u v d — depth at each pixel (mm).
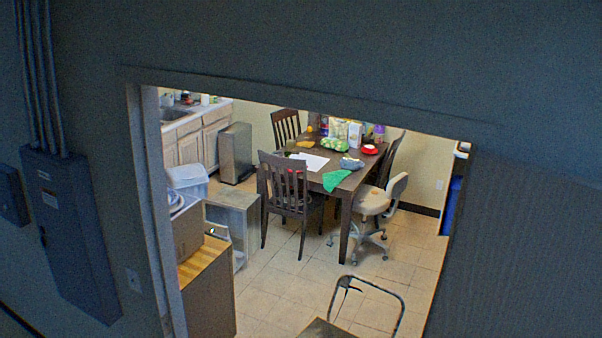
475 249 865
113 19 1150
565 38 693
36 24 1238
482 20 754
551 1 679
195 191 3868
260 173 3699
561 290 786
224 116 4913
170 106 4672
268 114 4918
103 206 1513
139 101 1274
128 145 1300
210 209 3589
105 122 1329
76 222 1469
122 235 1527
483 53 778
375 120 921
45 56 1358
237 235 3938
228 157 4824
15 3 1244
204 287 2234
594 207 698
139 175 1354
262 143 5109
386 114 905
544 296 812
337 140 4117
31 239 1963
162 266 1547
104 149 1383
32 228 1905
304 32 924
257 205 3623
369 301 3276
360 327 3012
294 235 4093
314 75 955
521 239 802
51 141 1428
